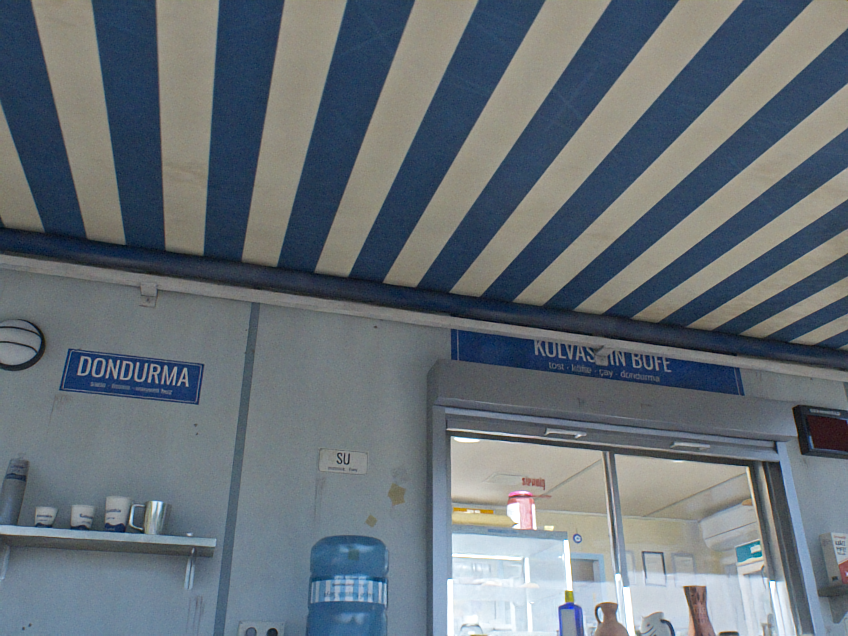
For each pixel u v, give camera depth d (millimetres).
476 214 2728
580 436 3269
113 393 2876
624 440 3323
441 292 3347
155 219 2823
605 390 3314
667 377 3650
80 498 2687
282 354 3144
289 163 2463
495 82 2079
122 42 1974
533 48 1957
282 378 3098
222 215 2784
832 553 3341
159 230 2901
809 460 3681
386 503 2995
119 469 2767
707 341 3666
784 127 2228
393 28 1906
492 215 2732
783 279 3155
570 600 2845
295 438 3005
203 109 2217
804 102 2123
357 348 3253
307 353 3177
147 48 1994
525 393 3194
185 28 1923
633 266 3075
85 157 2465
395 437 3126
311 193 2627
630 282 3214
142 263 3022
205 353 3051
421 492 3056
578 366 3532
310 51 1986
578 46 1947
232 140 2352
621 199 2609
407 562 2918
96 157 2463
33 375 2824
